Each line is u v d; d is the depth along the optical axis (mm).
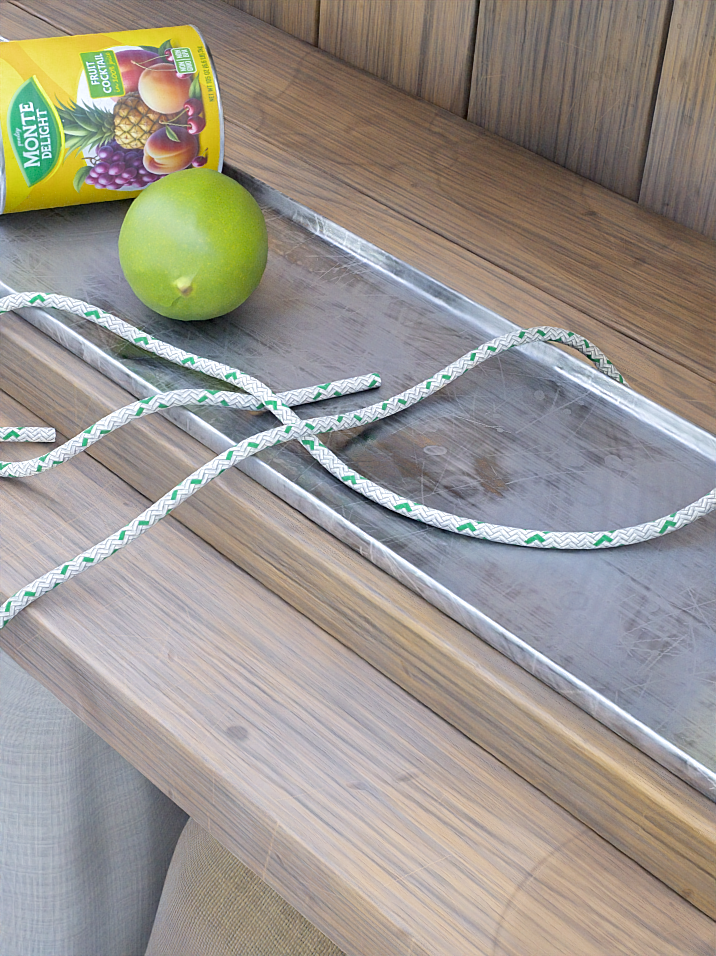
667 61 892
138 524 649
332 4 1054
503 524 649
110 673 627
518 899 557
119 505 704
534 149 981
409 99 1023
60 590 660
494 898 556
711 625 611
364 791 589
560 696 582
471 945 541
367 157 960
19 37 1058
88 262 779
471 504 657
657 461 686
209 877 1019
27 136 762
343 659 640
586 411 711
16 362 740
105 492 710
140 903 1237
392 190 932
